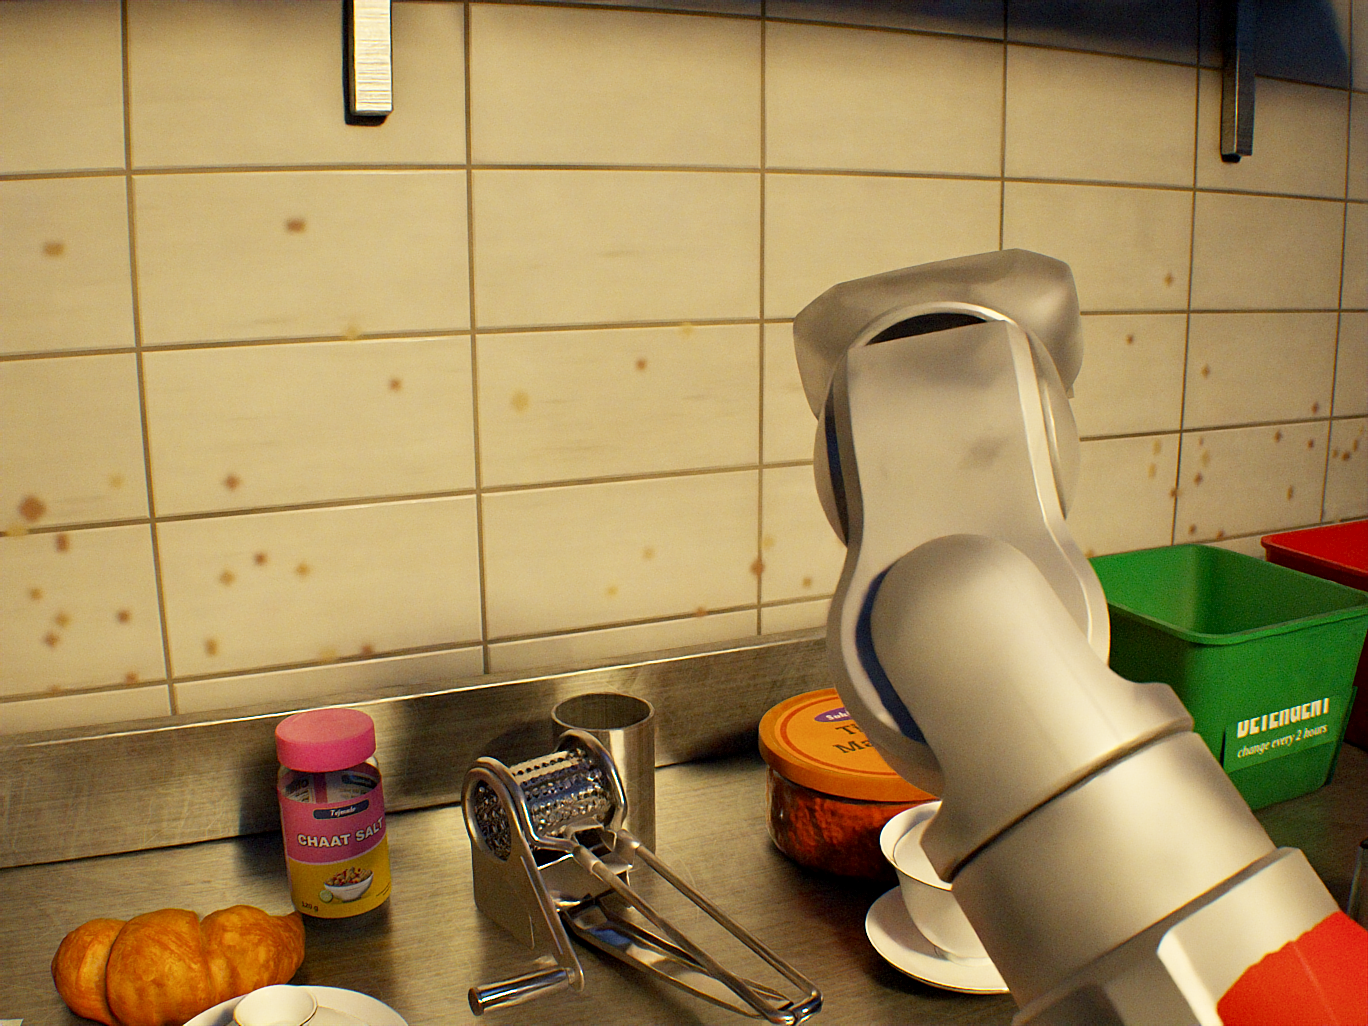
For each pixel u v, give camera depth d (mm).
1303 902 199
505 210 750
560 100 751
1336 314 1070
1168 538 1031
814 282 846
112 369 675
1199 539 1047
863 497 255
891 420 255
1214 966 192
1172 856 206
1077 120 911
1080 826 212
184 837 720
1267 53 979
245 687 741
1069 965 208
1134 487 1003
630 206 782
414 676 784
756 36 794
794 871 706
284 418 720
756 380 843
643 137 777
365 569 758
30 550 674
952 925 570
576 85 753
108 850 702
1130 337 970
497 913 647
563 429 793
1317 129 1019
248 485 719
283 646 746
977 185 885
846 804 676
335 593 753
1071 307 335
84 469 678
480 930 642
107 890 665
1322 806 764
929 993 584
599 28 751
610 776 650
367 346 732
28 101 627
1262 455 1061
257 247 695
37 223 642
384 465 751
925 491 252
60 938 612
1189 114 955
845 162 838
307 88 689
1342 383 1090
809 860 697
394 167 718
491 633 800
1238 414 1039
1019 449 247
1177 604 899
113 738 693
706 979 572
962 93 865
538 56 740
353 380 733
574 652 826
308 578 744
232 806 729
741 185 810
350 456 741
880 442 255
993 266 348
